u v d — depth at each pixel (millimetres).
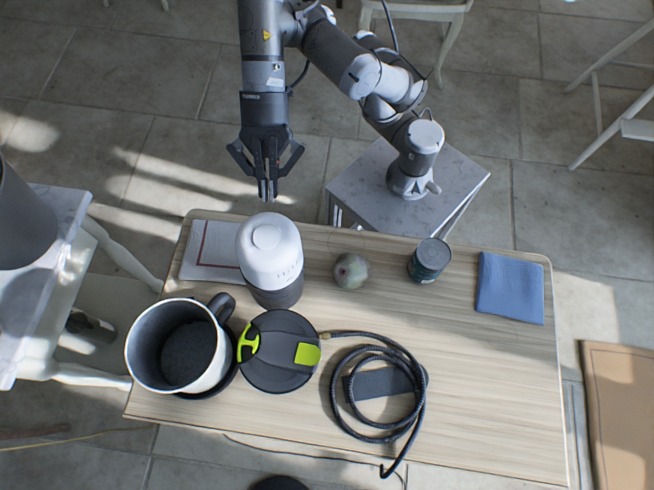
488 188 1858
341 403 768
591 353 1562
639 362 1550
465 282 863
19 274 842
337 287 857
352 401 755
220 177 1872
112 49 2178
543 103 2054
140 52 2172
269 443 1442
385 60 759
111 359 1358
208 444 1440
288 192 1843
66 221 891
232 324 825
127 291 1450
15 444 1437
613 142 1963
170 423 757
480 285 853
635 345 1585
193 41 2206
